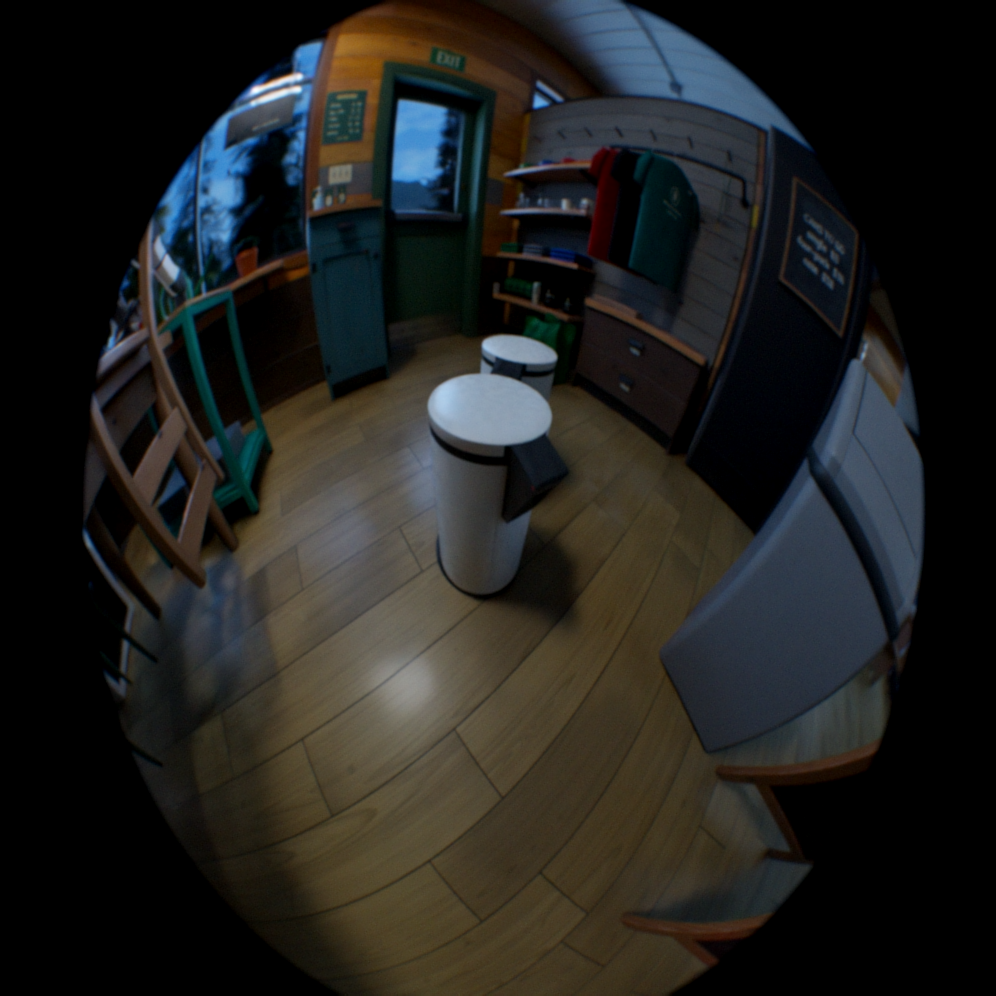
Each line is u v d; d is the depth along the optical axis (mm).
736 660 353
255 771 247
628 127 633
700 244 810
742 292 749
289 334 1113
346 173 728
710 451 1130
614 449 1265
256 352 974
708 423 1089
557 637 638
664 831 298
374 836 280
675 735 459
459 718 489
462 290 2043
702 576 801
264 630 485
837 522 138
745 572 346
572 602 707
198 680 279
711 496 1159
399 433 1128
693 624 485
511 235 1842
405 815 331
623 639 642
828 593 152
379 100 454
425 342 2098
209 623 405
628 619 682
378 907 162
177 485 414
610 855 288
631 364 1298
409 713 476
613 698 538
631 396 1382
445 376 1591
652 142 608
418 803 354
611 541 867
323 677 472
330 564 671
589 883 247
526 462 385
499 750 454
